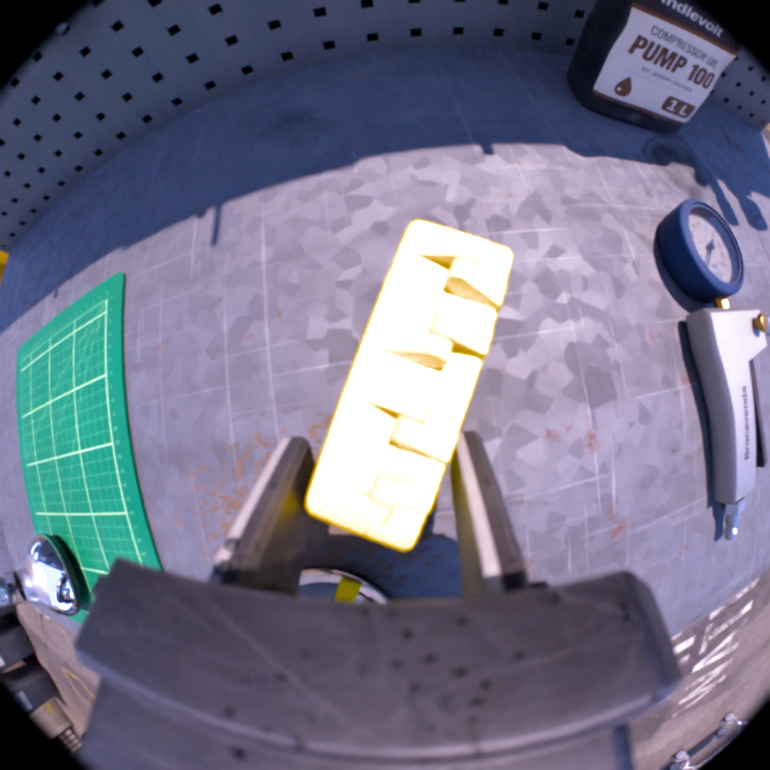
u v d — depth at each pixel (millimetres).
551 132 173
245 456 169
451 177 174
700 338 138
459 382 86
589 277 162
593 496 152
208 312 179
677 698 743
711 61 64
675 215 136
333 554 160
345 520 86
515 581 51
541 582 57
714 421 138
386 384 84
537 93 177
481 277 82
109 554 169
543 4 132
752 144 155
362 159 180
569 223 166
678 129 151
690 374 151
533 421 159
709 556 137
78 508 175
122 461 173
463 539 79
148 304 185
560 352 160
